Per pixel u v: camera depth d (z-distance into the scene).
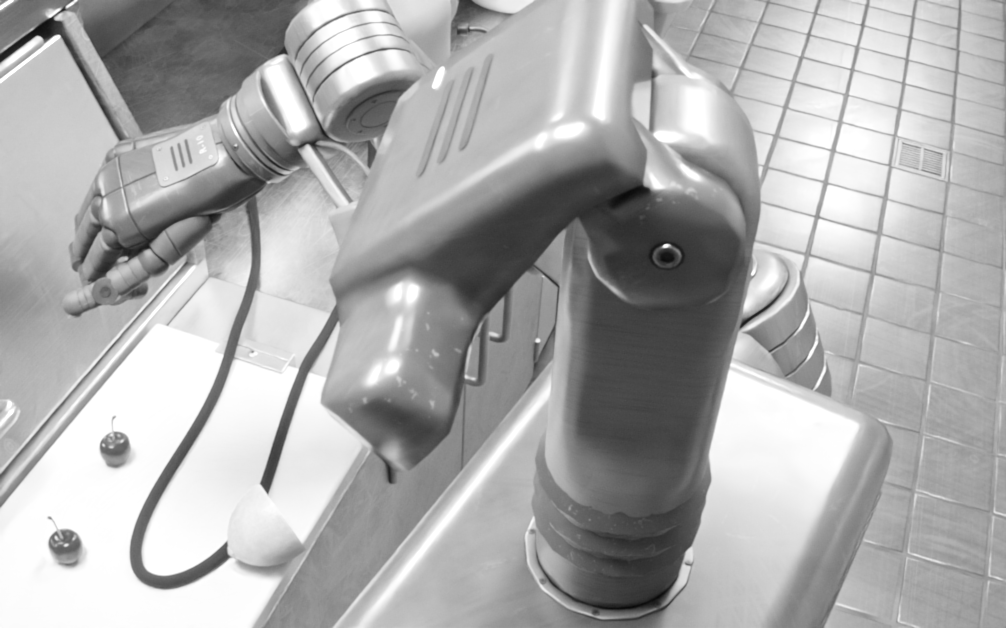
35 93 0.935
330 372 0.305
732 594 0.445
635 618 0.435
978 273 2.682
